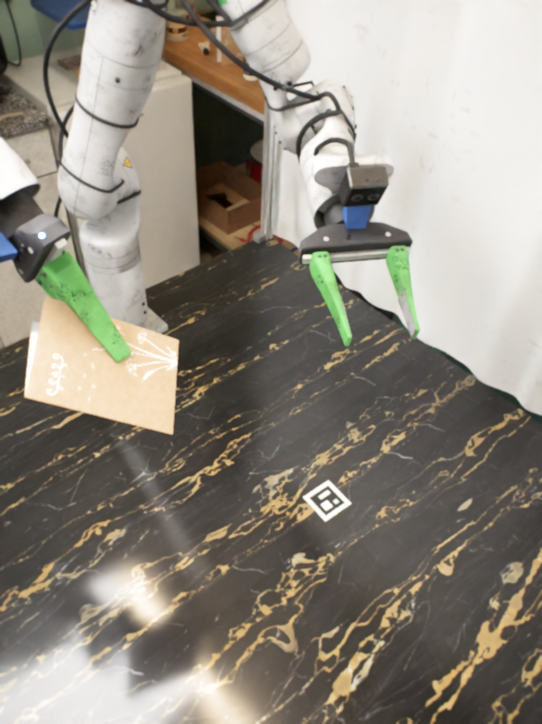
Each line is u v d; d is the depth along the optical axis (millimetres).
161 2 716
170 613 800
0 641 768
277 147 1268
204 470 956
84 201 924
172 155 2215
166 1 724
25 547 856
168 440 993
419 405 1065
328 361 1131
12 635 774
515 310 991
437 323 1134
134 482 936
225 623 794
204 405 1047
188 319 1196
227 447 988
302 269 1321
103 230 1006
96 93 797
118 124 830
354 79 1052
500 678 760
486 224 972
